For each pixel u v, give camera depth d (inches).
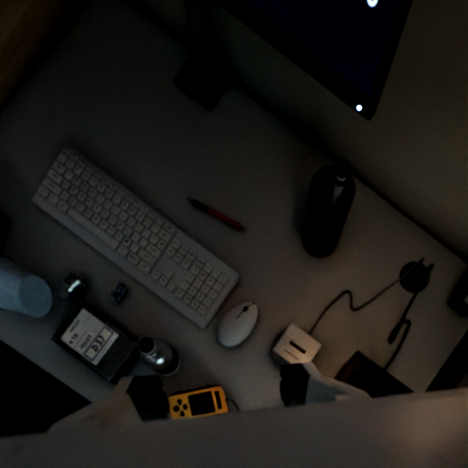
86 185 18.19
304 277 19.70
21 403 47.05
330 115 17.84
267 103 19.51
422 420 2.39
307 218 17.35
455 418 2.42
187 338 19.46
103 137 18.89
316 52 11.51
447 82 13.65
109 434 2.16
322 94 17.13
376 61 10.68
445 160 16.29
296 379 3.76
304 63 12.06
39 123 18.70
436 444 2.14
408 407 2.55
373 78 11.14
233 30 17.05
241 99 19.22
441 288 20.14
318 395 3.77
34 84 18.62
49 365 19.11
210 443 2.09
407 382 20.20
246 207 19.41
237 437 2.16
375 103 11.83
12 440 2.11
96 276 19.10
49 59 18.62
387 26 9.77
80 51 18.69
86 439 2.10
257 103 19.27
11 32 17.05
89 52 18.72
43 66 18.62
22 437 2.15
